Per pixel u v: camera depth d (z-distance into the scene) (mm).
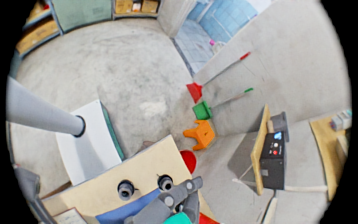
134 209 167
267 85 633
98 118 521
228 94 1043
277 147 268
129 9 1047
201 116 1327
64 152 327
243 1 1125
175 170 255
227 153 876
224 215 314
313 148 184
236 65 829
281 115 467
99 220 109
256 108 799
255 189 342
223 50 874
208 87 1259
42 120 121
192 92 1295
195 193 132
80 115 454
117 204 154
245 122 960
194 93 1279
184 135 1120
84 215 93
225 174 622
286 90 487
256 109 802
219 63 984
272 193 243
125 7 967
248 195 340
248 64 720
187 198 120
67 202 80
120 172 188
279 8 247
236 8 1352
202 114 1345
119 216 141
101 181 157
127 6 971
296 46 287
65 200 79
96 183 148
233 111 1060
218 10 1713
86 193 124
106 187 158
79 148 401
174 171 253
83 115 466
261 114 766
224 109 1165
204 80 1270
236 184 469
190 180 132
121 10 975
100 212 122
